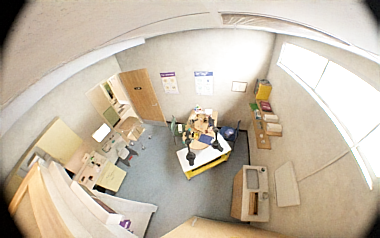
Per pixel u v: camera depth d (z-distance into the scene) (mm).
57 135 1000
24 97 146
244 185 1368
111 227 253
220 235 658
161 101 3064
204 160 1976
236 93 2306
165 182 2313
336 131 420
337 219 217
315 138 630
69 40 104
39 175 239
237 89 2223
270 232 739
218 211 1771
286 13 142
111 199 857
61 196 276
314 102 666
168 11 188
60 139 1050
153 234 1476
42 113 853
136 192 2133
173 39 1756
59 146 1026
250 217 1036
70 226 161
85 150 1747
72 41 118
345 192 245
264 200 1154
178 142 3127
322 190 427
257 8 161
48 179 293
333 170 387
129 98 3035
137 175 2454
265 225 979
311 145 667
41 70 132
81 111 1633
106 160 1837
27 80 101
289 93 1089
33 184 193
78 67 382
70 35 89
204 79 2256
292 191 721
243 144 2844
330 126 480
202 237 552
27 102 161
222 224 1256
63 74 310
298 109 909
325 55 488
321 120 578
